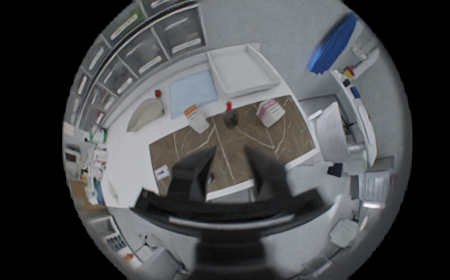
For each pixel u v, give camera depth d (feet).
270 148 1.018
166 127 1.069
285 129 1.060
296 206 0.188
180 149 1.012
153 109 1.118
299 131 1.057
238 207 0.181
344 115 4.460
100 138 0.809
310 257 2.437
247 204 0.196
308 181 3.697
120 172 0.920
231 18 0.659
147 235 2.791
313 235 2.984
